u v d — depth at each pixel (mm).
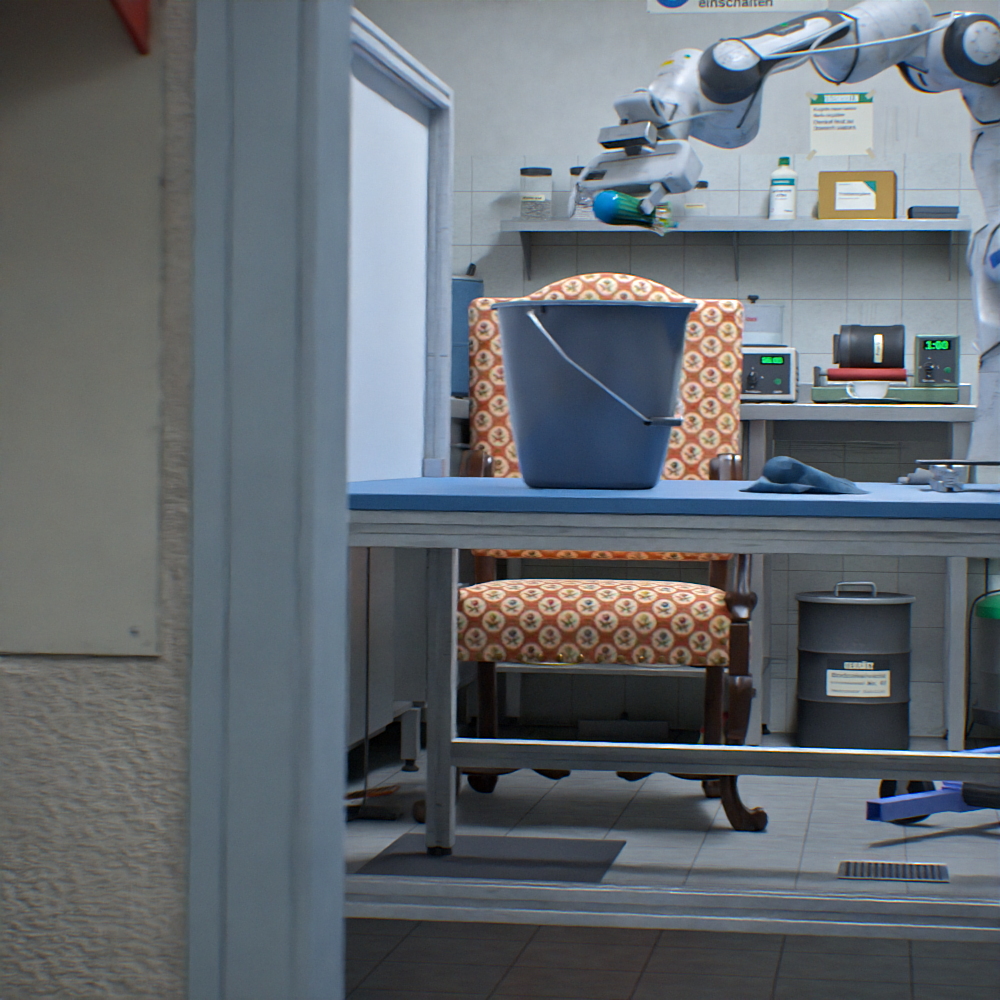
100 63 2051
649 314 3729
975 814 5573
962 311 7026
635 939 4121
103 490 2058
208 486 2039
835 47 3891
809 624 6658
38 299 2062
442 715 4900
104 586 2059
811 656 6650
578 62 7168
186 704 2057
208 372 2037
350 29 2135
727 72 3800
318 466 2038
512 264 7207
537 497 3278
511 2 7192
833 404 7070
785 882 4675
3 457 2069
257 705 2036
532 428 3773
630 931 4188
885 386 6558
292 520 2029
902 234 7046
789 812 5567
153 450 2051
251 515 2034
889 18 3944
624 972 3863
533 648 5300
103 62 2050
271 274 2027
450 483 4185
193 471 2040
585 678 7200
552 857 4898
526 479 3820
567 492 3525
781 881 4685
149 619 2054
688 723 7160
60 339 2060
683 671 6588
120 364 2053
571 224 6948
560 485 3769
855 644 6586
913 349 7048
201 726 2043
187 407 2052
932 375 6655
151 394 2050
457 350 6864
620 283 5812
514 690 7159
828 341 7081
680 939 4125
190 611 2043
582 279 5828
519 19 7190
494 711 5799
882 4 3956
